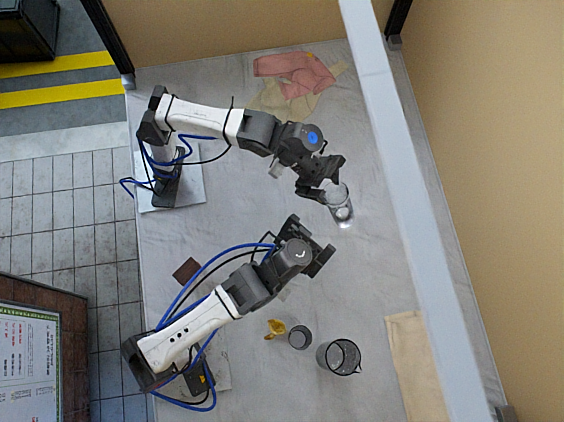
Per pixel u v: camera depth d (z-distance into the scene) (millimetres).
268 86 1493
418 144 1456
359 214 1383
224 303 814
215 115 937
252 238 1356
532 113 924
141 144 1062
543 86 877
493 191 1123
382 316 1294
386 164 513
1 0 2258
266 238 1357
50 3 2643
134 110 1478
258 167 1425
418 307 1303
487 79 1065
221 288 824
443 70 1276
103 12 1227
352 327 1284
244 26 1428
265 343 1267
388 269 1334
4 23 2339
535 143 931
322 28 1505
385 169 519
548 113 876
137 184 1392
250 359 1254
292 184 1409
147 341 808
